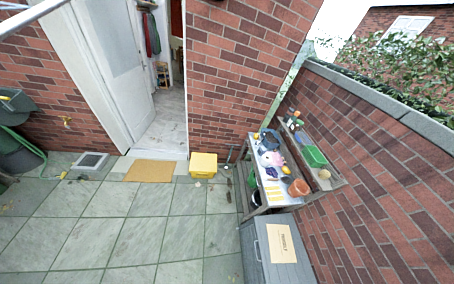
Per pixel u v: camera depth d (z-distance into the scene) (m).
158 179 1.667
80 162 1.456
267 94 1.291
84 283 0.892
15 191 1.108
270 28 0.876
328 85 1.015
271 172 1.199
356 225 0.734
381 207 0.631
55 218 1.092
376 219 0.644
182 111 2.933
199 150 1.867
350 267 0.728
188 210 1.520
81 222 1.140
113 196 1.381
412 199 0.523
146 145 1.995
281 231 1.097
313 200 1.039
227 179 1.991
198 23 0.812
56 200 1.184
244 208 1.558
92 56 1.166
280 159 1.382
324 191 0.920
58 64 0.853
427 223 0.468
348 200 0.797
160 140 2.149
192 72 1.049
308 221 1.085
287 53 1.015
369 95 0.726
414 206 0.514
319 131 1.071
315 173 0.927
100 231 1.144
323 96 1.056
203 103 1.287
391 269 0.552
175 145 2.169
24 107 0.962
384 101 0.653
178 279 1.085
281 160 1.375
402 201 0.555
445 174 0.438
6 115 0.866
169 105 2.955
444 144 0.444
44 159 1.286
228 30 0.861
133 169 1.659
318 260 0.943
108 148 1.606
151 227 1.296
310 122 1.176
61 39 0.807
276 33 0.902
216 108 1.351
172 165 1.874
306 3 0.782
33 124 1.185
